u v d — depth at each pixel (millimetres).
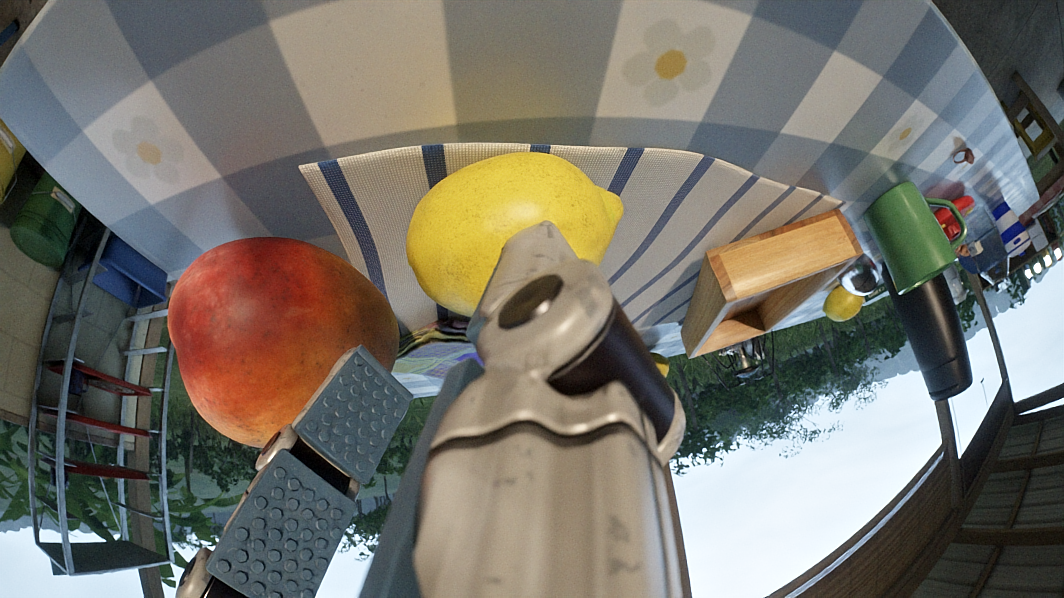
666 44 106
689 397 5873
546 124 139
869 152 167
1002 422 986
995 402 1064
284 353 117
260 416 113
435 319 319
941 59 77
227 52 71
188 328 98
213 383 100
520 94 123
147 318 940
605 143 154
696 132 152
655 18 95
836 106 131
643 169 173
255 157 115
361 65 96
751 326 487
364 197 156
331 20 77
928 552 708
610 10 92
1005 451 894
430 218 122
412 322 316
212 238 149
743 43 103
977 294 1619
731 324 500
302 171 130
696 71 118
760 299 435
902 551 774
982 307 1554
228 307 104
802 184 202
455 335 315
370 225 177
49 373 414
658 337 566
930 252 178
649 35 102
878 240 240
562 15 93
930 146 152
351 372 87
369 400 87
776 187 200
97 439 592
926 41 72
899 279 217
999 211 289
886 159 173
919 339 365
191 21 54
